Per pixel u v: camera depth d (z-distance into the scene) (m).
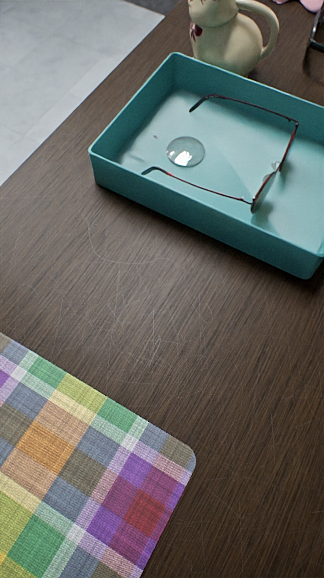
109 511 0.329
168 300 0.412
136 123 0.497
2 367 0.378
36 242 0.438
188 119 0.515
